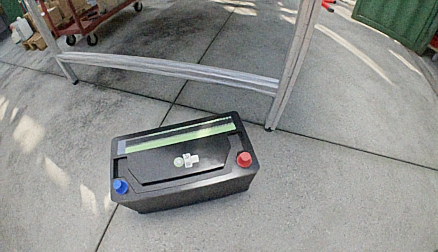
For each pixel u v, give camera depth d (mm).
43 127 691
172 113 711
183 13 1352
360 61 928
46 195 490
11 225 384
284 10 1388
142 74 874
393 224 369
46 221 429
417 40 1009
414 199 396
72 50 1148
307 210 463
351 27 1270
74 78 852
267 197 501
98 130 672
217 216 476
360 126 631
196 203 492
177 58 941
